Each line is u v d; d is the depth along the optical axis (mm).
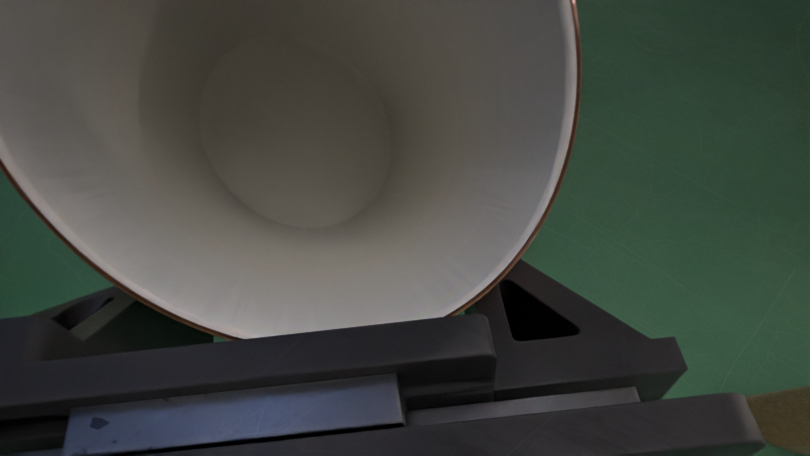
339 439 54
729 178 251
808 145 254
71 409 61
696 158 250
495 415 63
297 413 59
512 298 99
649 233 248
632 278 247
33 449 72
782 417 226
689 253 250
